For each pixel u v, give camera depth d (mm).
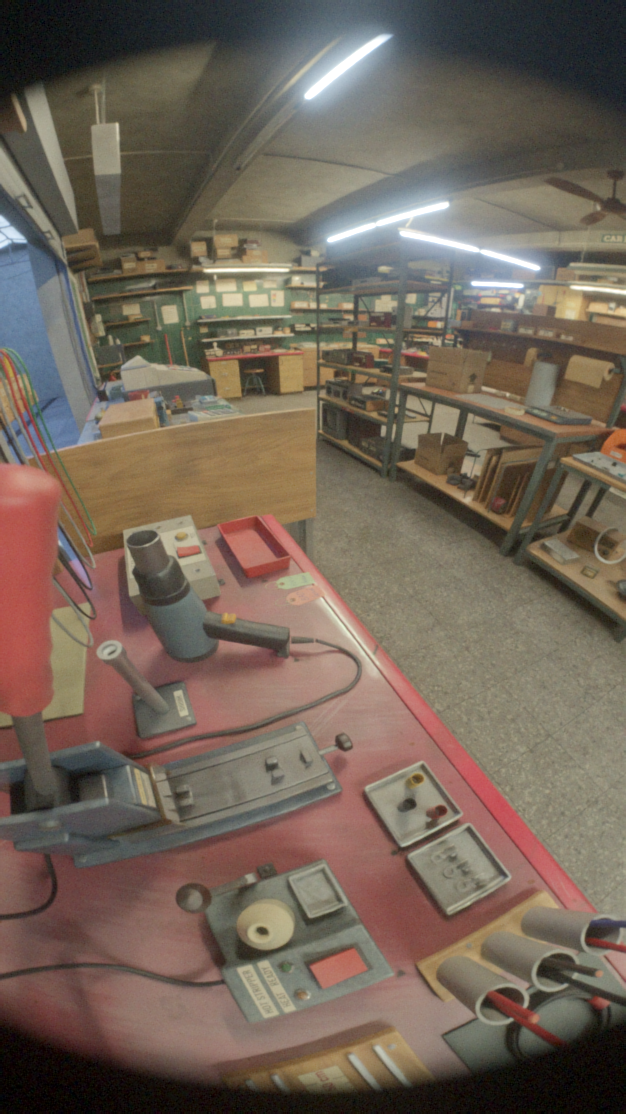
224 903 208
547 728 1106
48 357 6860
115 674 450
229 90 784
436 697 1253
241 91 804
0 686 101
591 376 1379
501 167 1475
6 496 66
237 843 284
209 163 1658
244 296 4666
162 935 200
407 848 276
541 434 1454
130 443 668
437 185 2005
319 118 1135
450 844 273
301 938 185
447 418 4398
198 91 760
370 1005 147
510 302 4863
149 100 770
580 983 89
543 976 118
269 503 913
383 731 386
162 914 218
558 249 3020
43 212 1080
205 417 1192
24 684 104
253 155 1419
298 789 312
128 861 259
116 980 154
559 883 223
